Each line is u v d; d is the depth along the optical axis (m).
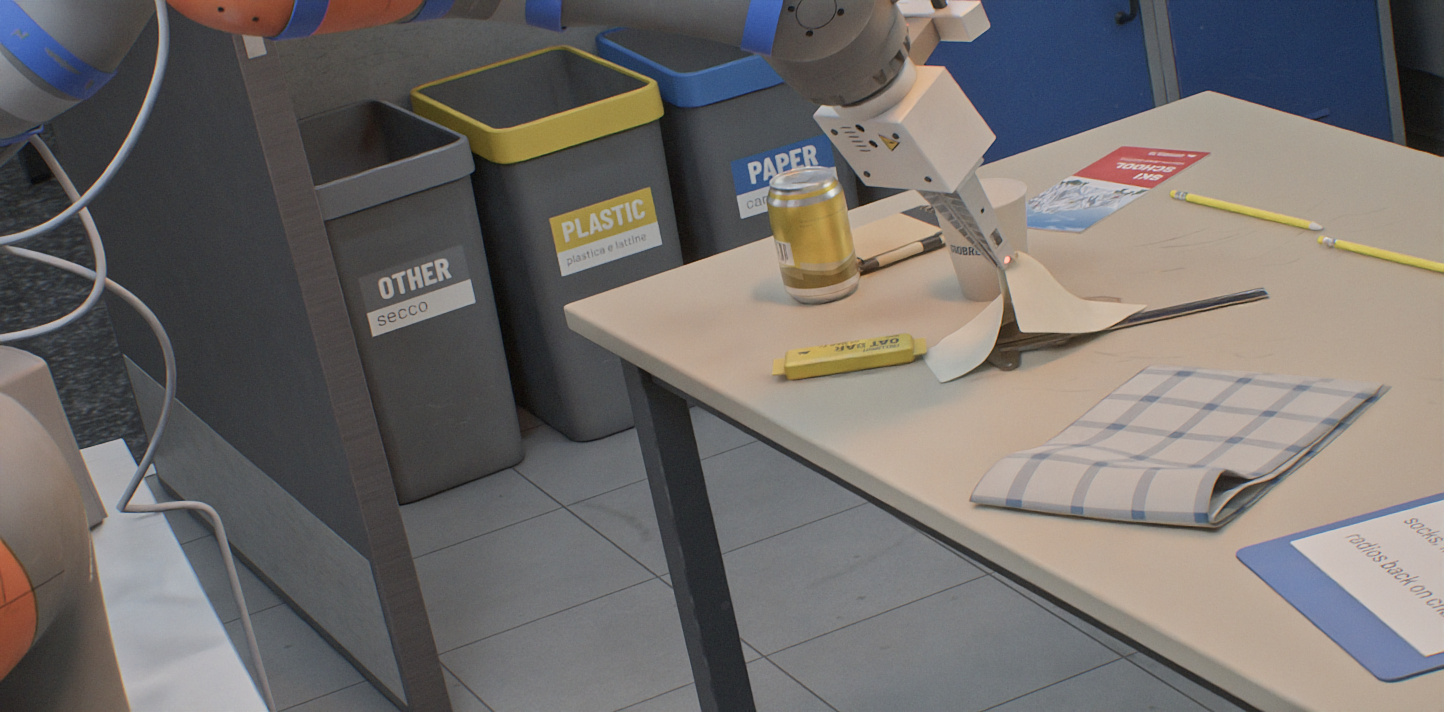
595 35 4.731
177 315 4.147
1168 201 2.909
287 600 4.158
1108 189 2.960
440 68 4.644
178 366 4.247
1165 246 2.803
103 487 2.668
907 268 2.864
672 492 2.956
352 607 3.853
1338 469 2.320
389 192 4.261
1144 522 2.293
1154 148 3.045
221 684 2.275
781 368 2.668
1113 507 2.292
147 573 2.484
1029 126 4.536
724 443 4.432
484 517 4.337
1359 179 2.875
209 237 3.847
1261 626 2.116
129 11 2.318
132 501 2.628
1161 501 2.272
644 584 4.050
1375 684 2.018
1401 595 2.114
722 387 2.675
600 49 4.664
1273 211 2.837
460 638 3.997
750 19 2.318
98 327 5.366
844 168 4.552
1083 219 2.896
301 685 3.951
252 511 4.152
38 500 1.650
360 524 3.686
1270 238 2.777
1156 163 3.004
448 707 3.782
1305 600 2.133
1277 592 2.154
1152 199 2.921
